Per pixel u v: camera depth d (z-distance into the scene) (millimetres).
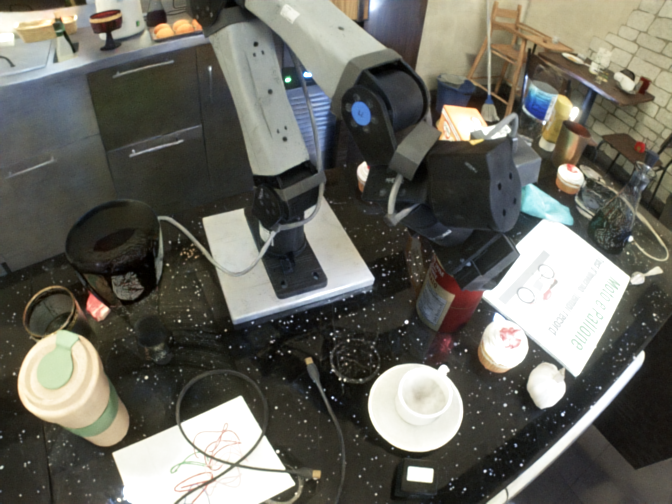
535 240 703
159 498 370
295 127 490
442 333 560
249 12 405
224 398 468
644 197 2602
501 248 409
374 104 319
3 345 461
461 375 517
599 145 2225
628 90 2101
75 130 1358
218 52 433
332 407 475
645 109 2354
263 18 357
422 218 373
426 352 538
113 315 526
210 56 1477
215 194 2068
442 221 343
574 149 830
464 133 588
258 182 521
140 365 481
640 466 1144
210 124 1702
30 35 1358
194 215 676
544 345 548
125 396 449
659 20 2073
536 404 476
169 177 1771
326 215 682
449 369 522
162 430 428
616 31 2324
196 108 1611
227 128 1762
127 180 1656
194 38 1368
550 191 829
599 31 2436
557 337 559
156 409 445
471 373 519
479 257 425
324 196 737
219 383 480
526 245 691
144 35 1395
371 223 699
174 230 649
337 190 752
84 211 1623
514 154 363
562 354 538
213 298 566
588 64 2394
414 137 341
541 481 1234
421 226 386
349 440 448
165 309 544
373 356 528
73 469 372
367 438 451
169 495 375
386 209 375
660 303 632
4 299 512
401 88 326
